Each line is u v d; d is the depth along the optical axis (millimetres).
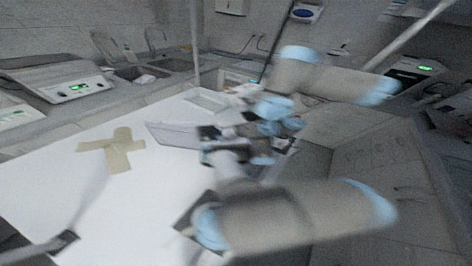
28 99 737
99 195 496
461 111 1068
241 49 1665
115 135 689
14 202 455
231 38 1606
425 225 598
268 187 165
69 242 394
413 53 1136
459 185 629
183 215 444
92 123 796
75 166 561
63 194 486
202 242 261
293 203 137
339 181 175
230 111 940
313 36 1299
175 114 857
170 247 390
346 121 1339
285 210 130
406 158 875
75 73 697
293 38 1372
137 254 399
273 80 239
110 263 381
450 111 1102
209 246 257
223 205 135
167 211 483
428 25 994
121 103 833
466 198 586
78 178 530
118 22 1022
